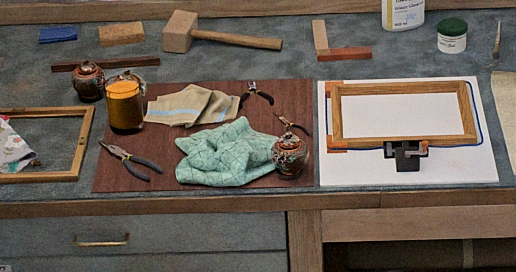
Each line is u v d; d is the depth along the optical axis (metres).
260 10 3.364
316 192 2.711
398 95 2.999
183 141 2.848
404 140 2.804
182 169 2.778
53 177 2.775
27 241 2.804
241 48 3.235
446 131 2.862
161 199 2.725
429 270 3.500
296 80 3.083
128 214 2.747
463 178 2.710
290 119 2.940
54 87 3.120
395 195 2.706
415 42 3.216
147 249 2.808
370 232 2.759
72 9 3.375
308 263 2.841
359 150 2.807
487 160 2.760
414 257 3.448
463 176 2.716
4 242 2.807
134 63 3.177
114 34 3.274
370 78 3.081
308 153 2.730
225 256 2.813
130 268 2.836
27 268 2.842
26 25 3.396
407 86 2.999
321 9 3.359
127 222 2.772
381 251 3.453
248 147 2.746
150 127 2.941
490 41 3.201
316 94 3.033
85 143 2.876
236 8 3.363
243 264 2.824
